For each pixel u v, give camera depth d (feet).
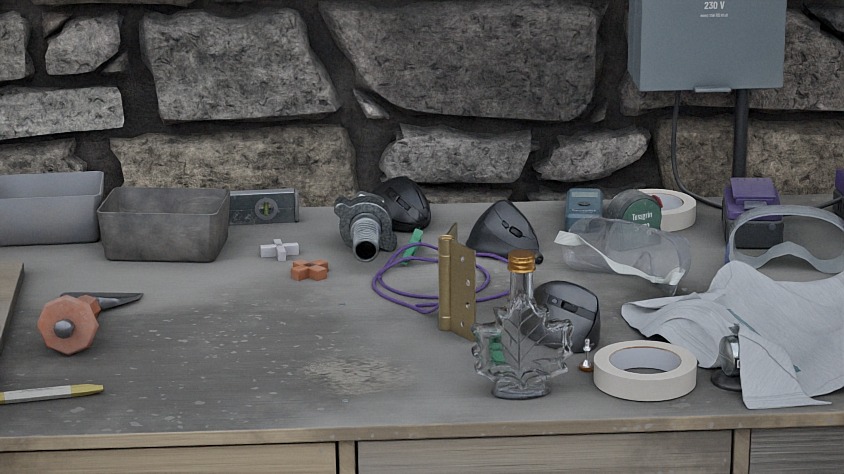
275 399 7.284
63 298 7.639
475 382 7.412
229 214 9.099
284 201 9.111
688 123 9.707
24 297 8.287
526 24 9.425
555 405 7.210
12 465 7.070
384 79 9.527
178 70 9.424
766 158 9.716
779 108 9.615
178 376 7.492
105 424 7.094
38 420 7.132
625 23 9.586
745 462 7.227
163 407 7.227
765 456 7.223
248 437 7.052
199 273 8.536
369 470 7.147
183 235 8.603
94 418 7.143
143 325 7.980
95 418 7.143
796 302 7.975
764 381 7.274
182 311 8.120
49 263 8.672
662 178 9.849
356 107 9.674
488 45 9.477
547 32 9.448
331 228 9.072
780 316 7.900
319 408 7.205
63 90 9.483
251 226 9.110
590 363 7.500
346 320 8.009
